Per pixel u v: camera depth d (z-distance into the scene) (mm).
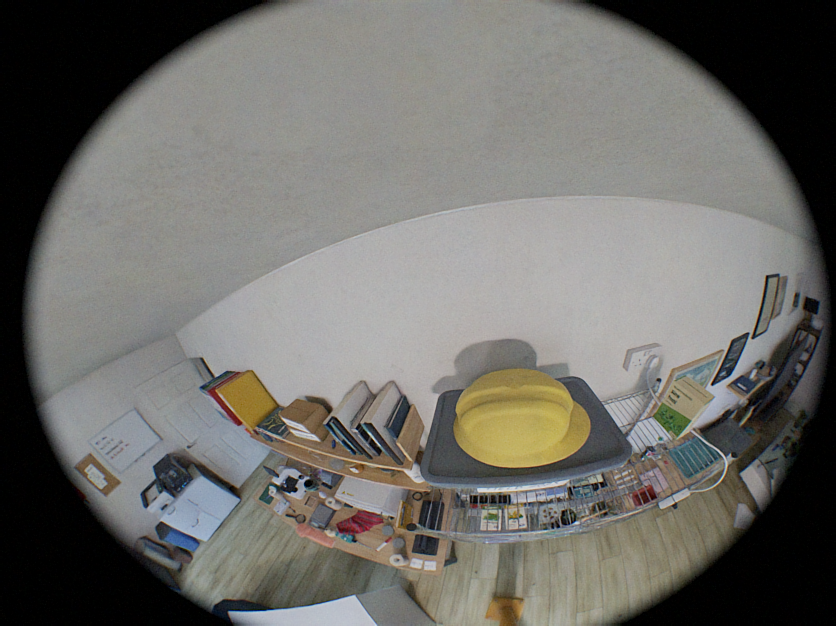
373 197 249
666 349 406
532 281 444
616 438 209
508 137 123
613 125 65
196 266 215
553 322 472
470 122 100
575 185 256
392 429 518
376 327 582
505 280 457
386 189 230
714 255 225
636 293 381
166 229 85
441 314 526
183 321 759
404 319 553
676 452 436
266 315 672
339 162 133
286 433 715
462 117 93
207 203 97
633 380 480
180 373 1163
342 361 671
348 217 311
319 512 697
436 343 565
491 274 459
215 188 86
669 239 286
